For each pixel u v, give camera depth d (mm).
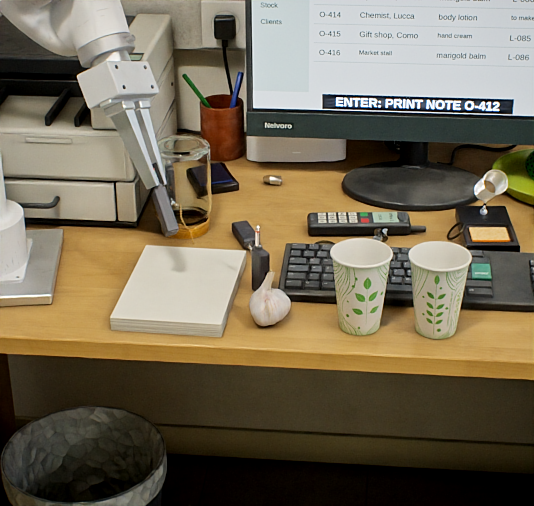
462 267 1553
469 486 2507
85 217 1895
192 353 1604
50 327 1642
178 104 2262
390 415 2524
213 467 2570
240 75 2124
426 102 1951
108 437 2255
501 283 1703
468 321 1647
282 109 1983
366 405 2519
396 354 1576
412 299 1675
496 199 1986
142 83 1691
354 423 2542
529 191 1999
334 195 2005
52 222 1910
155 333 1626
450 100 1946
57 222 1909
